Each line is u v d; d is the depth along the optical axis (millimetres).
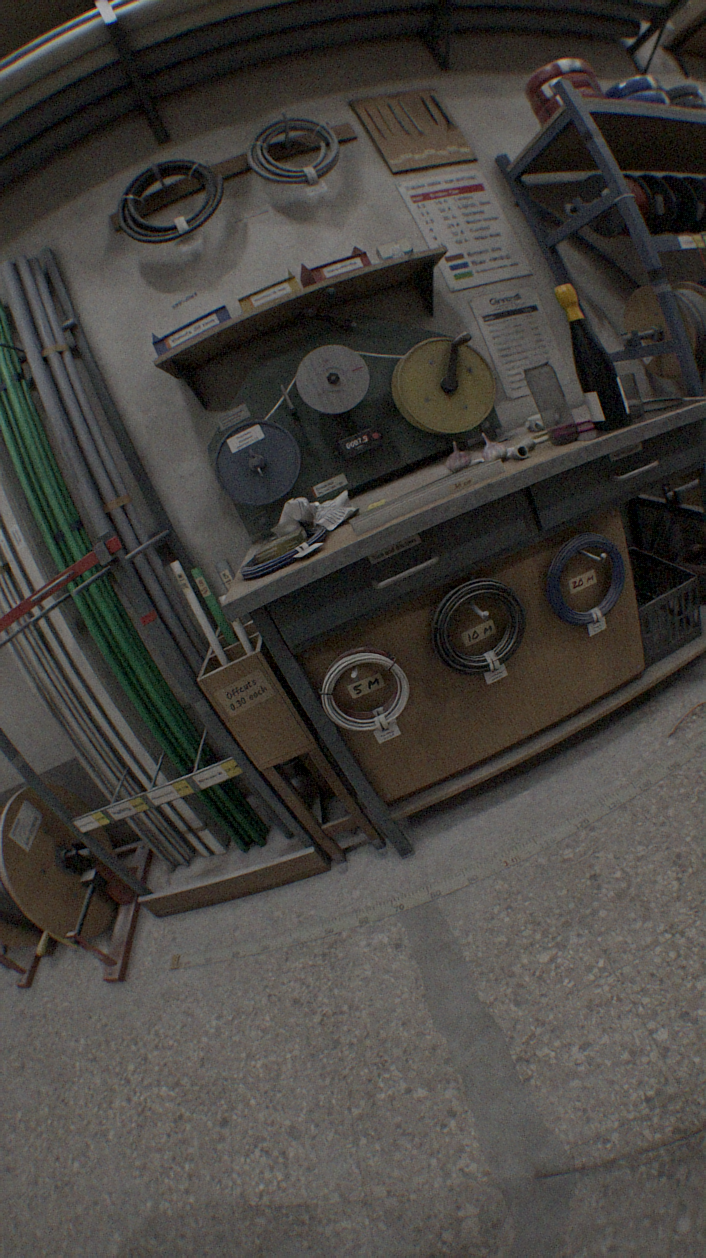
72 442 949
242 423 987
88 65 427
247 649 1037
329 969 910
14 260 821
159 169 753
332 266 883
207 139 796
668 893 734
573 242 1081
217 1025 815
